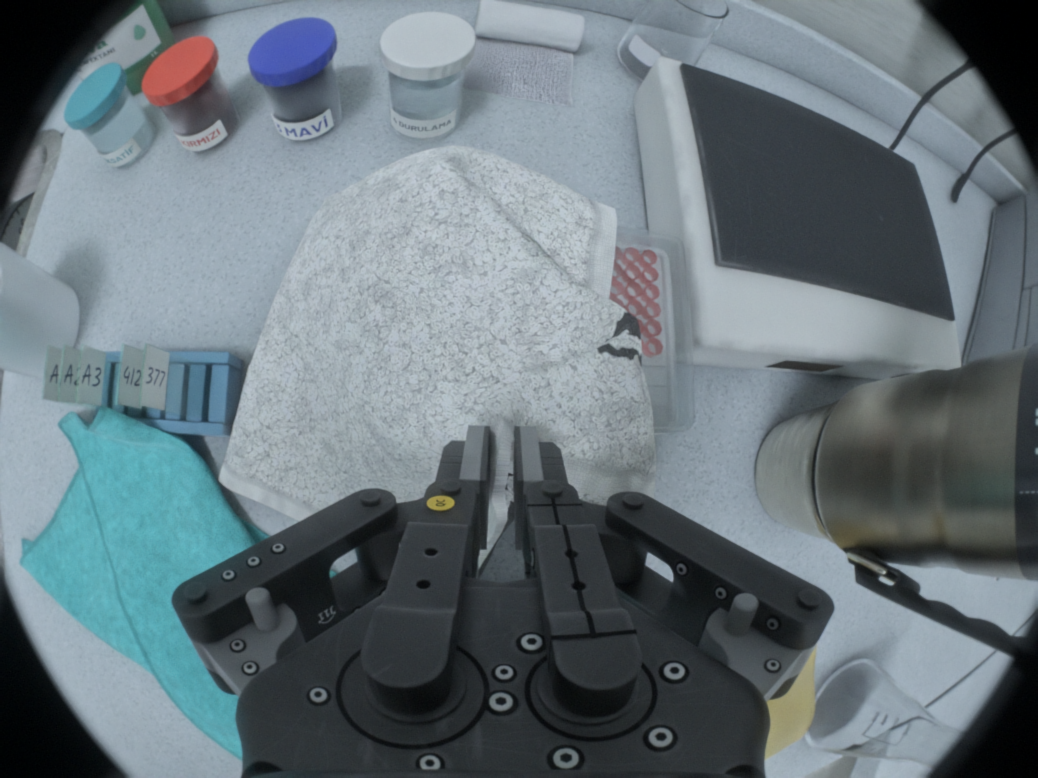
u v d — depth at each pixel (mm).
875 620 294
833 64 318
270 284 248
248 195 250
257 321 244
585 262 198
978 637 99
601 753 53
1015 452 99
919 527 147
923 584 309
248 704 54
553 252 195
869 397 195
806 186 245
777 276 233
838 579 290
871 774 289
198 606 69
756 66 342
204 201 244
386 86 275
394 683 55
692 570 93
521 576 253
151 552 207
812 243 238
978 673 325
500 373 176
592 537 92
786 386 298
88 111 162
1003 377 114
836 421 208
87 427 172
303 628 89
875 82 321
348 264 186
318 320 204
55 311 186
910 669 299
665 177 252
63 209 220
